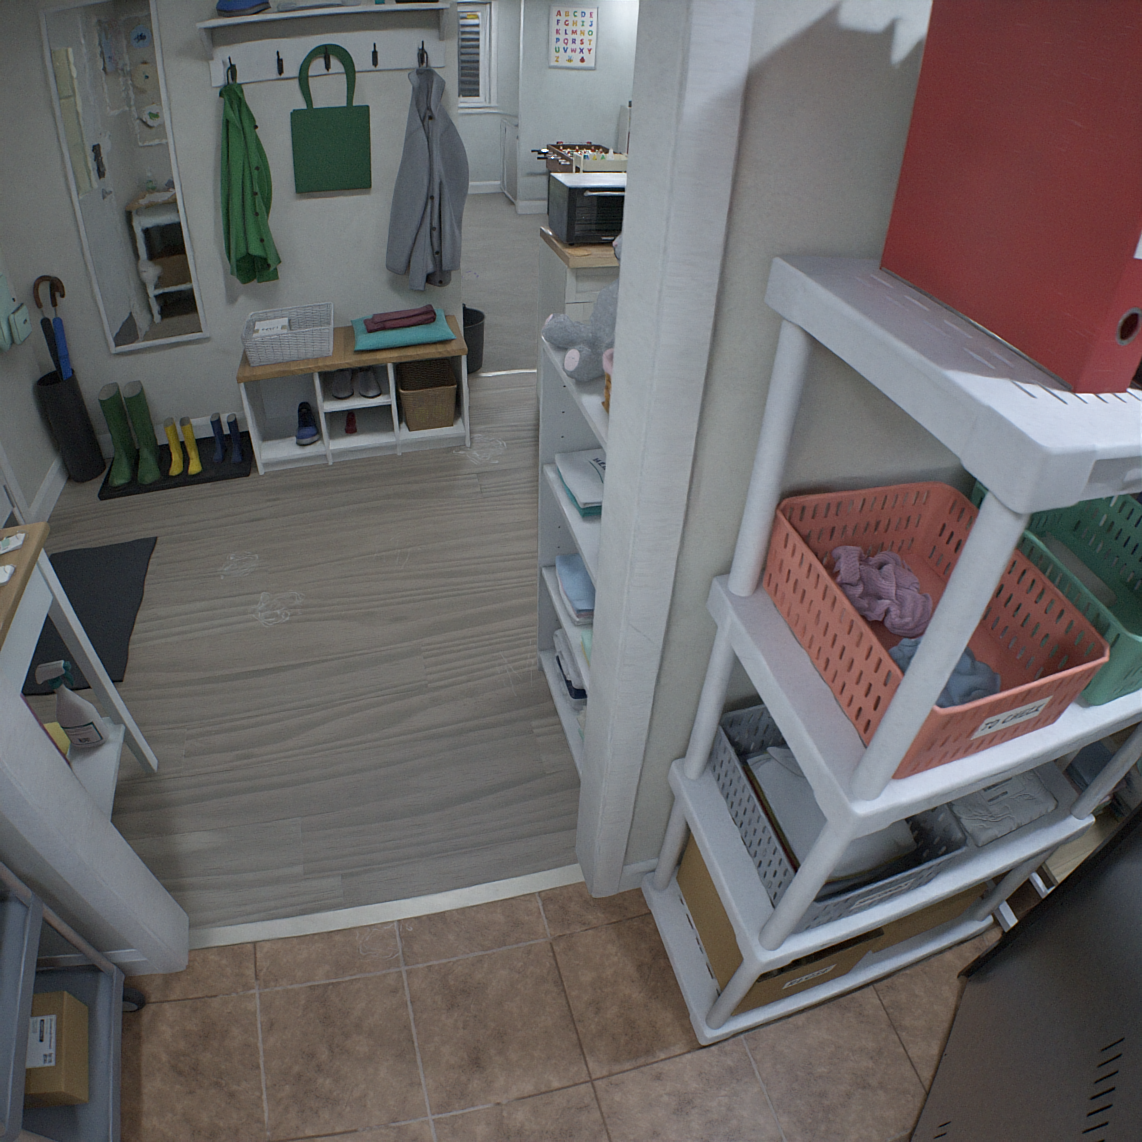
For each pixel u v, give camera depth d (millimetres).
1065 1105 739
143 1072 1200
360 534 2603
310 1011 1363
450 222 2661
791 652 894
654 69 634
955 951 1512
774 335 809
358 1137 1174
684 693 1205
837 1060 1330
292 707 1992
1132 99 384
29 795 936
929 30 545
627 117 5772
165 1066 1219
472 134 6605
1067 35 414
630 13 5337
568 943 1534
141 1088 1173
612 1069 1321
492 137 6679
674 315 745
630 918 1588
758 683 905
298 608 2297
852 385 887
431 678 2111
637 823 1458
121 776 1755
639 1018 1407
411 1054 1317
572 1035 1373
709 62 577
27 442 2477
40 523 1304
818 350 839
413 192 2529
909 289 666
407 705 2029
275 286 2753
